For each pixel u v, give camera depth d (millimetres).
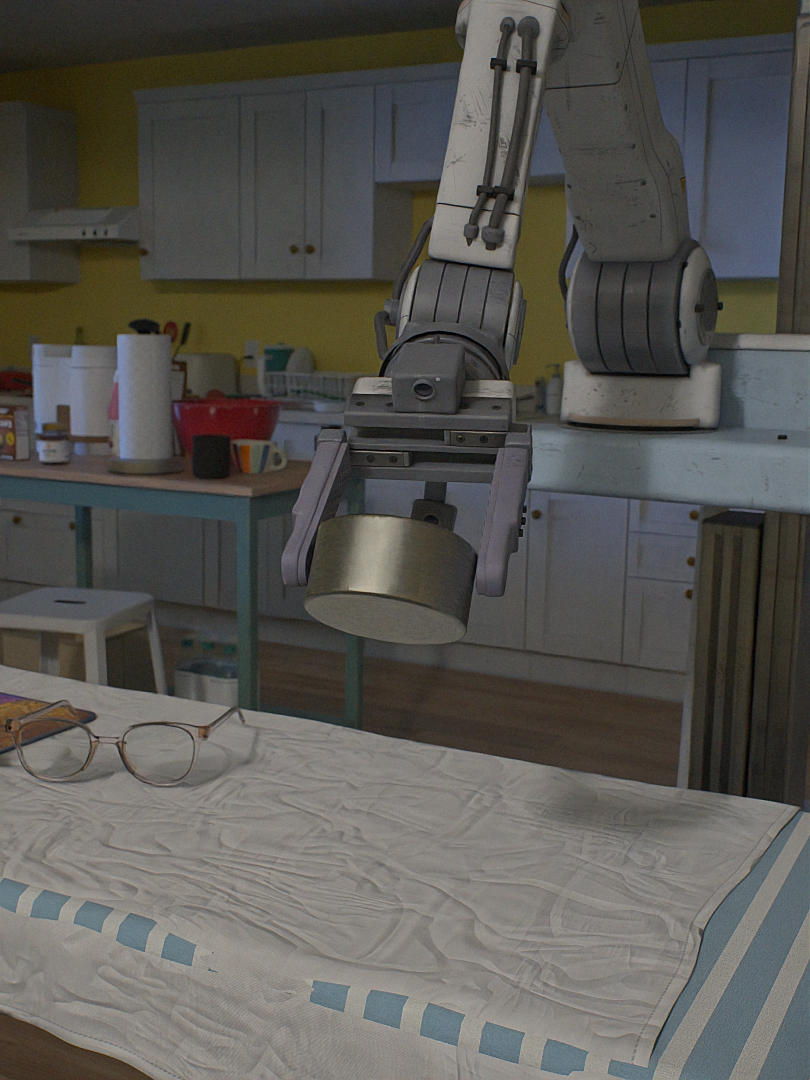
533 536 4390
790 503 932
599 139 919
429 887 724
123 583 5255
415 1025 600
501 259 731
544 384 4816
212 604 5061
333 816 827
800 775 1238
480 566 537
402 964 634
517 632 4464
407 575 513
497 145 737
